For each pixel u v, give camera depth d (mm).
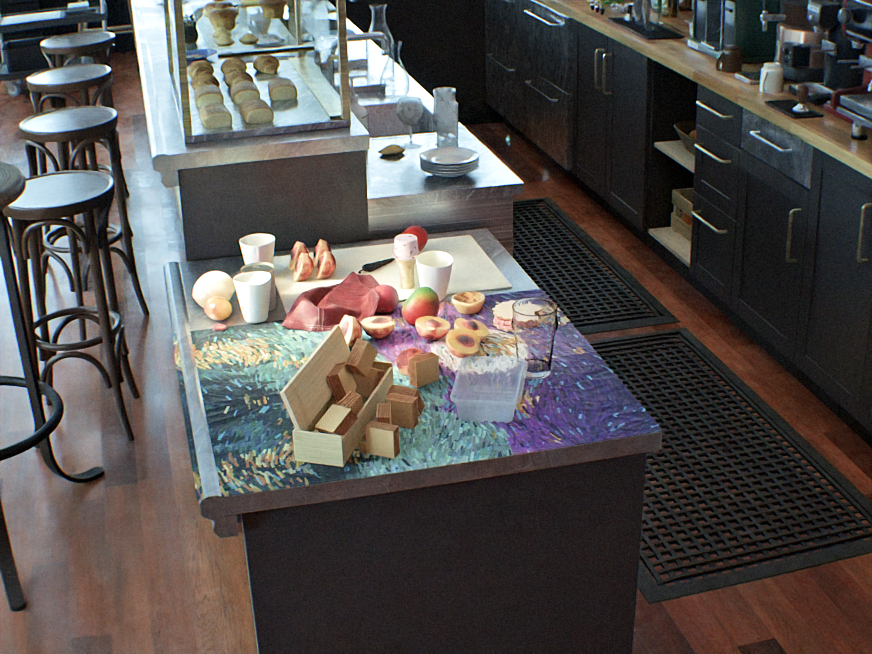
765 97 4136
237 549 3388
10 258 3286
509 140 6914
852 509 3459
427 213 3283
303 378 2260
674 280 5040
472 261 3072
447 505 2267
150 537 3443
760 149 4112
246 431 2331
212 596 3191
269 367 2575
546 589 2400
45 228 5383
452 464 2212
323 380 2327
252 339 2701
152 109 3416
